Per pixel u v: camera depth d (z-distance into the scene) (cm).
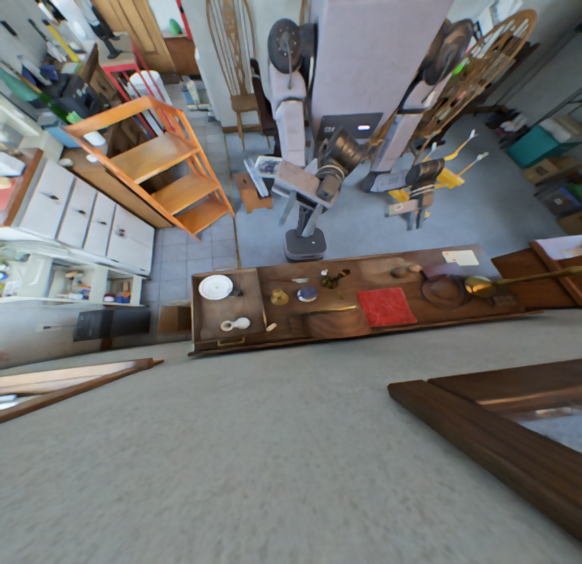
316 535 7.7
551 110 187.8
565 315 54.5
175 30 231.7
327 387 22.6
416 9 30.5
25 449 16.6
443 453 11.0
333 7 29.6
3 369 84.3
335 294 64.0
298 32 33.9
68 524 9.4
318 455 12.0
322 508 8.7
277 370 32.3
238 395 23.3
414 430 13.3
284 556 7.1
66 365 72.5
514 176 199.9
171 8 226.9
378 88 41.0
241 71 167.1
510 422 10.9
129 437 16.6
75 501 10.6
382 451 11.7
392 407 16.5
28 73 102.5
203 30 149.7
